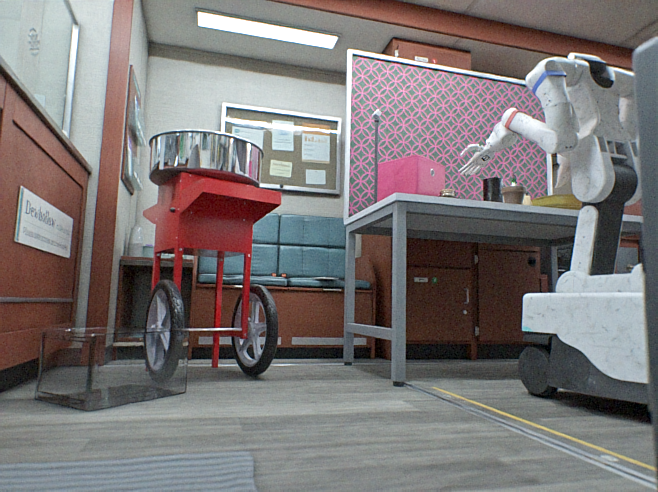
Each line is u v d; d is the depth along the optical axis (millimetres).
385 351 2826
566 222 2182
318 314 2757
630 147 1754
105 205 2305
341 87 3468
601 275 1659
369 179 2691
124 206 2561
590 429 1270
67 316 2116
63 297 2038
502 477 890
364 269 3017
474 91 2956
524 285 3027
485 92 2978
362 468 919
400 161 2382
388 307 2819
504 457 1010
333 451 1021
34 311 1692
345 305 2539
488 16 3010
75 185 2122
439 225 2529
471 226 2534
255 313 2067
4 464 862
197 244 1953
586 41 3227
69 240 2059
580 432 1235
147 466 878
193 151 1933
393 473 896
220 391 1673
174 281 1893
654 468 963
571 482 873
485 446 1087
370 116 2737
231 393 1641
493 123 2969
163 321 1813
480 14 2992
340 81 3471
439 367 2504
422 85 2856
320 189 3288
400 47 2980
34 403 1410
